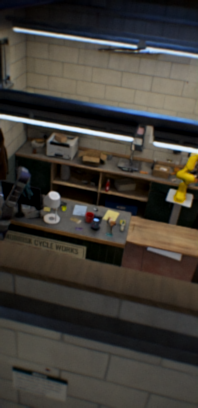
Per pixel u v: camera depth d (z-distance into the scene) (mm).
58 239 4119
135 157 5696
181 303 1322
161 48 3812
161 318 1380
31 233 4156
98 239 3937
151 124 1686
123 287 1360
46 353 1672
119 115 1694
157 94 5109
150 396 1686
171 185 5234
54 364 1709
